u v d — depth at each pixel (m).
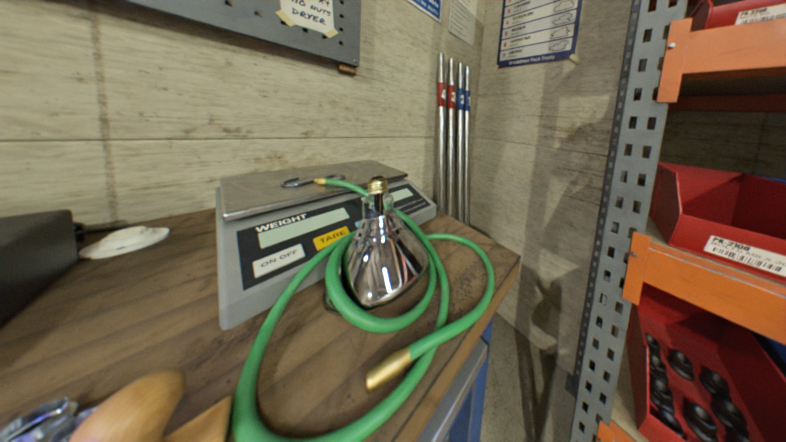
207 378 0.152
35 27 0.257
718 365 0.453
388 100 0.680
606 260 0.332
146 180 0.333
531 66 0.913
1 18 0.242
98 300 0.202
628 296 0.311
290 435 0.129
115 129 0.307
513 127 0.981
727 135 0.541
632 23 0.668
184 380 0.111
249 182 0.332
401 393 0.147
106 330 0.177
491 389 0.756
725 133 0.543
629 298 0.311
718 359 0.466
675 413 0.367
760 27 0.228
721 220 0.403
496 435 0.645
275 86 0.447
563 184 0.828
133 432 0.093
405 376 0.164
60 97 0.273
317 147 0.528
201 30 0.359
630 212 0.310
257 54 0.418
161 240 0.293
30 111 0.260
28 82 0.257
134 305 0.200
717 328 0.481
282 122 0.464
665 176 0.362
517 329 0.986
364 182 0.382
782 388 0.327
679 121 0.601
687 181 0.433
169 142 0.347
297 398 0.146
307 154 0.512
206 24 0.345
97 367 0.153
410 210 0.373
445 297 0.229
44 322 0.179
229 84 0.393
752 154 0.515
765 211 0.323
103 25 0.290
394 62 0.681
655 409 0.370
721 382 0.406
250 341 0.178
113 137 0.306
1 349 0.158
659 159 0.632
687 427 0.350
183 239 0.299
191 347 0.170
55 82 0.270
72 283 0.217
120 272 0.235
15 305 0.181
